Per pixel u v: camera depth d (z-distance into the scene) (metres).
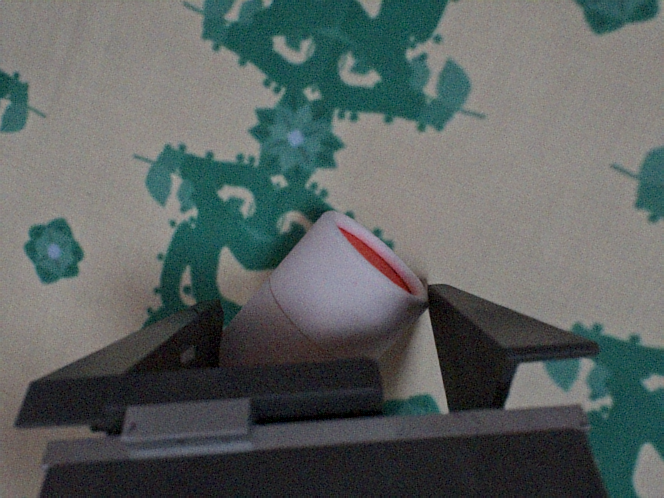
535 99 0.209
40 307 0.270
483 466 0.098
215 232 0.245
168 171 0.247
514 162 0.213
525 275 0.216
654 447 0.211
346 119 0.226
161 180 0.248
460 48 0.213
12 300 0.274
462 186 0.218
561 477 0.096
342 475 0.098
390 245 0.227
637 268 0.206
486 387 0.131
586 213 0.208
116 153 0.252
